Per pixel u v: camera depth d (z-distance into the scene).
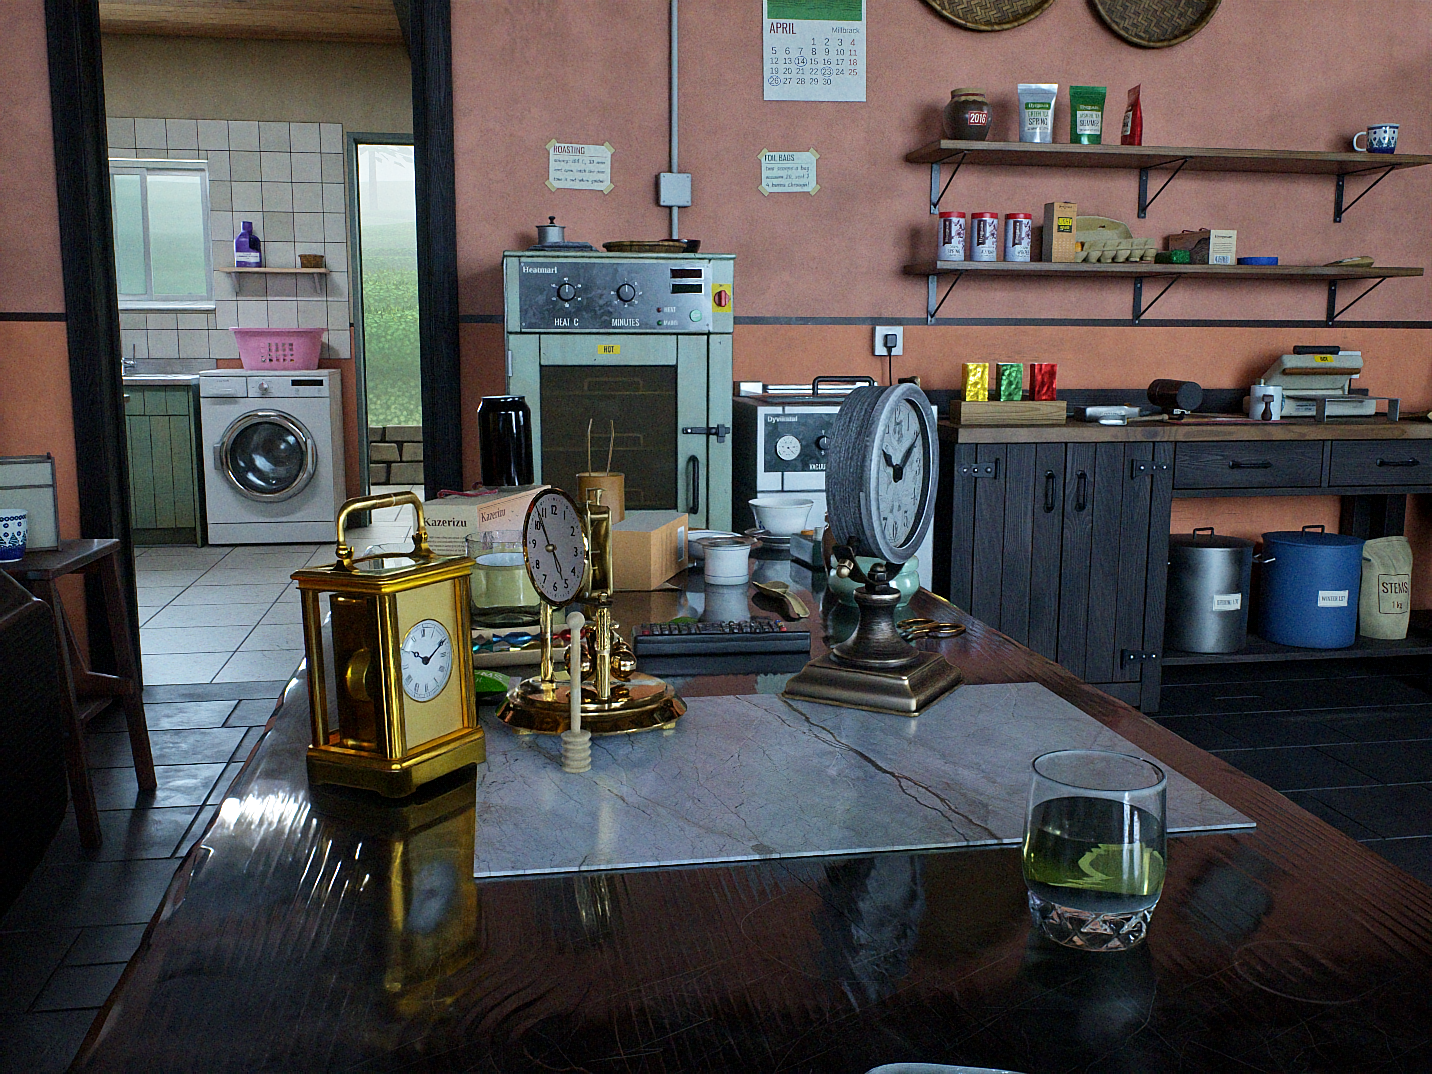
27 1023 1.982
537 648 1.206
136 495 6.264
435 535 1.526
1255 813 0.828
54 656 0.836
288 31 6.418
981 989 0.604
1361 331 4.151
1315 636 3.751
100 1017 0.580
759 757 0.926
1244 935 0.660
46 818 0.814
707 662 1.204
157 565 5.874
